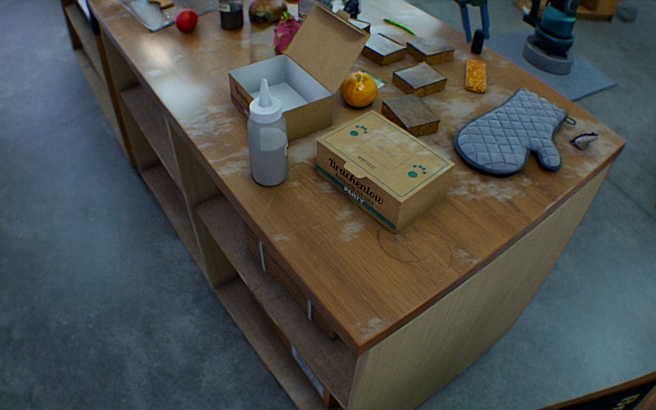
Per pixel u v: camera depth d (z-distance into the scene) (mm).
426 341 775
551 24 1072
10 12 3548
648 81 2891
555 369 1459
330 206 724
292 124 796
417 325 670
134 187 1980
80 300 1587
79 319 1533
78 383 1367
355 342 578
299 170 774
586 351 1499
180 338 1519
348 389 922
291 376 1341
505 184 768
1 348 1409
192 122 853
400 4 1240
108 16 1201
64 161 2088
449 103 917
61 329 1497
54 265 1682
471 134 810
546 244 916
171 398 1371
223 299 1509
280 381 1329
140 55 1029
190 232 1688
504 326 1294
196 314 1585
